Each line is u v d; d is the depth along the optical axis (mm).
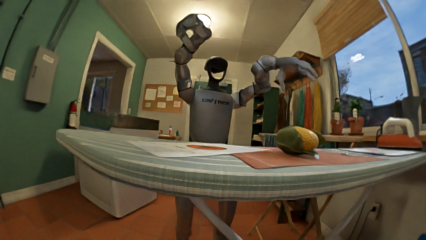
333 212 979
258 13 1876
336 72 1226
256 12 1861
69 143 195
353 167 155
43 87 881
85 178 1213
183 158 199
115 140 280
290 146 293
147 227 1107
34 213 494
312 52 1591
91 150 161
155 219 1278
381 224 441
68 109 1403
